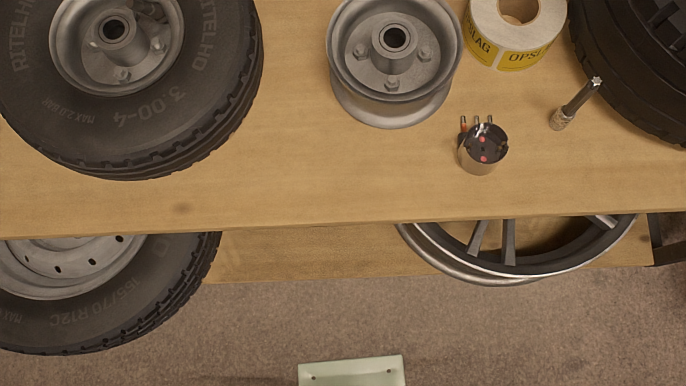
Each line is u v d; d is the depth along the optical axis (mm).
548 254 973
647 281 1149
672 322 1130
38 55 528
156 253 979
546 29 548
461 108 585
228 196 569
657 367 1112
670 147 571
